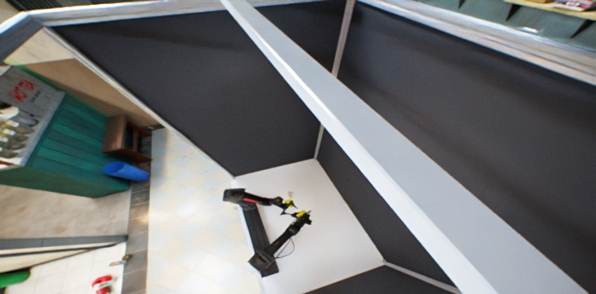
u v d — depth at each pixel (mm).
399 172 73
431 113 345
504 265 53
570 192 222
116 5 303
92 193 1886
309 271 873
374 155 79
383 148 81
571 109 195
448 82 295
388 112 447
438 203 65
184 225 1787
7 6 1219
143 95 478
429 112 348
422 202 65
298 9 391
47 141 1464
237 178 1202
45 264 1597
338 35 472
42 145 1418
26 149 1309
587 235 224
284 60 136
